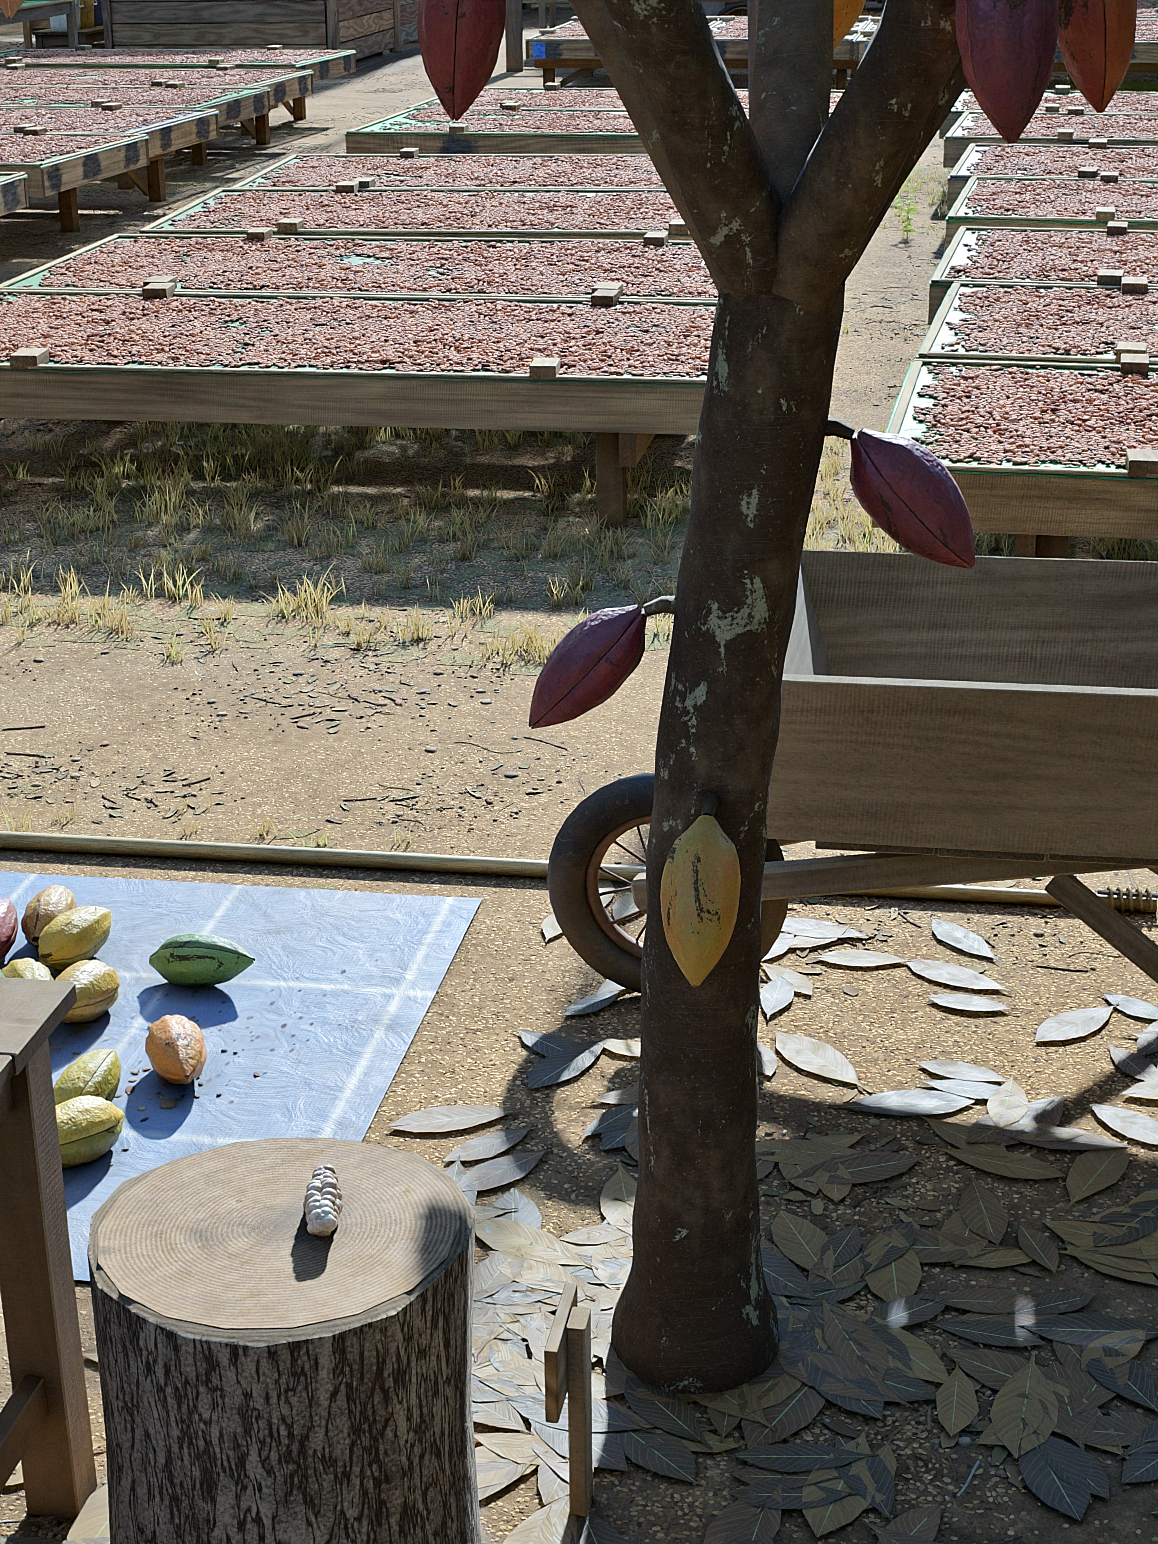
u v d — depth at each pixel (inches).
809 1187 128.34
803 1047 143.37
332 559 244.59
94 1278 85.62
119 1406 86.21
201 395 253.88
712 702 99.80
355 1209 89.16
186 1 799.94
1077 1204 126.75
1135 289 287.98
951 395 230.95
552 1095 138.61
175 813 180.15
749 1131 108.99
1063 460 206.76
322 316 282.23
